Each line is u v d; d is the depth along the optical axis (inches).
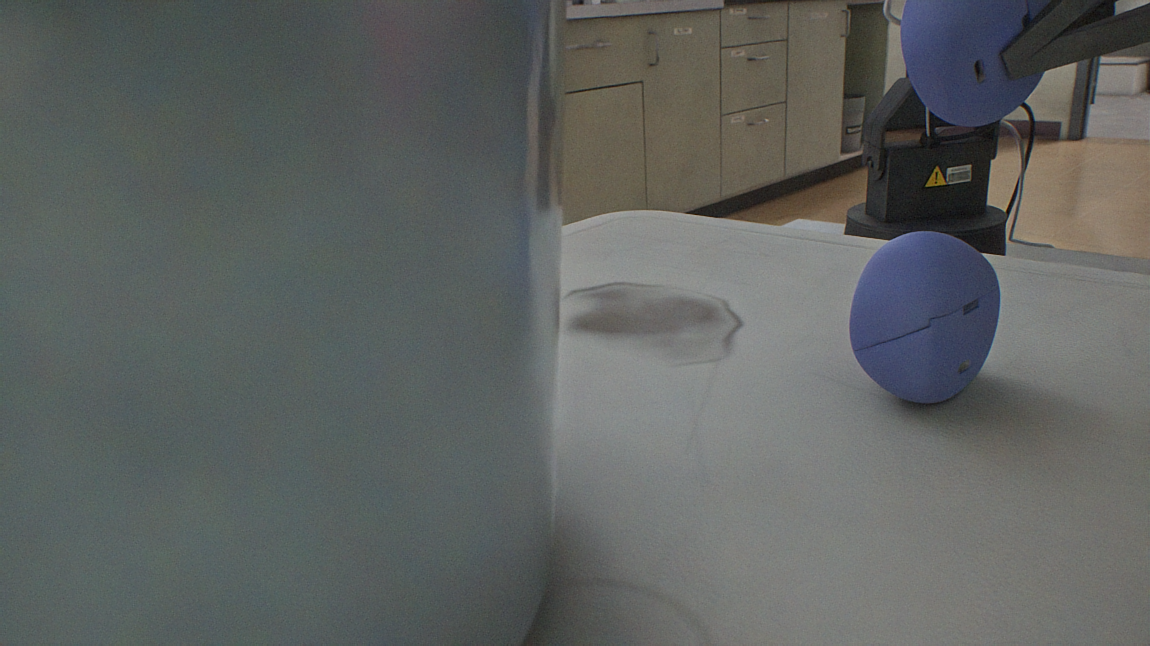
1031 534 8.98
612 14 111.77
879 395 12.30
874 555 8.81
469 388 5.53
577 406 12.58
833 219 140.28
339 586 5.00
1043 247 34.38
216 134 3.76
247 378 4.21
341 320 4.50
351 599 5.10
